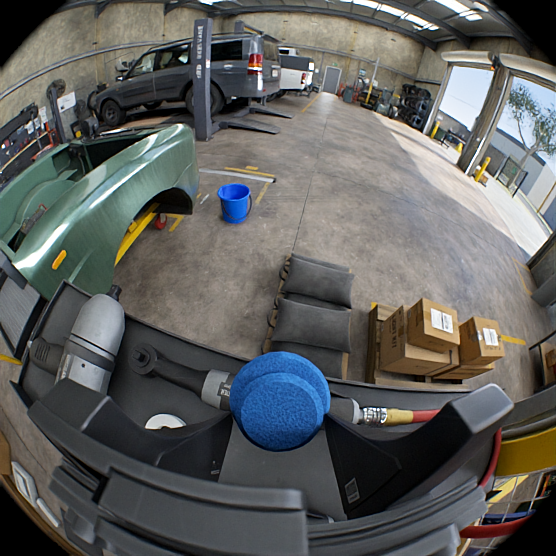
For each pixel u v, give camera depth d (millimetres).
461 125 9035
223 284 1458
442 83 5226
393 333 1053
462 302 1615
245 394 101
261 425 94
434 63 5343
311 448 186
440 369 937
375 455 52
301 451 184
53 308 224
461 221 2596
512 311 1643
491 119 3047
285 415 95
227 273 1514
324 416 119
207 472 69
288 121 4098
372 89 9818
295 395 99
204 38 1535
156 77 2514
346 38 7195
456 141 9965
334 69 9452
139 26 2950
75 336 158
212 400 181
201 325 1267
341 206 2171
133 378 204
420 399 222
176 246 1608
